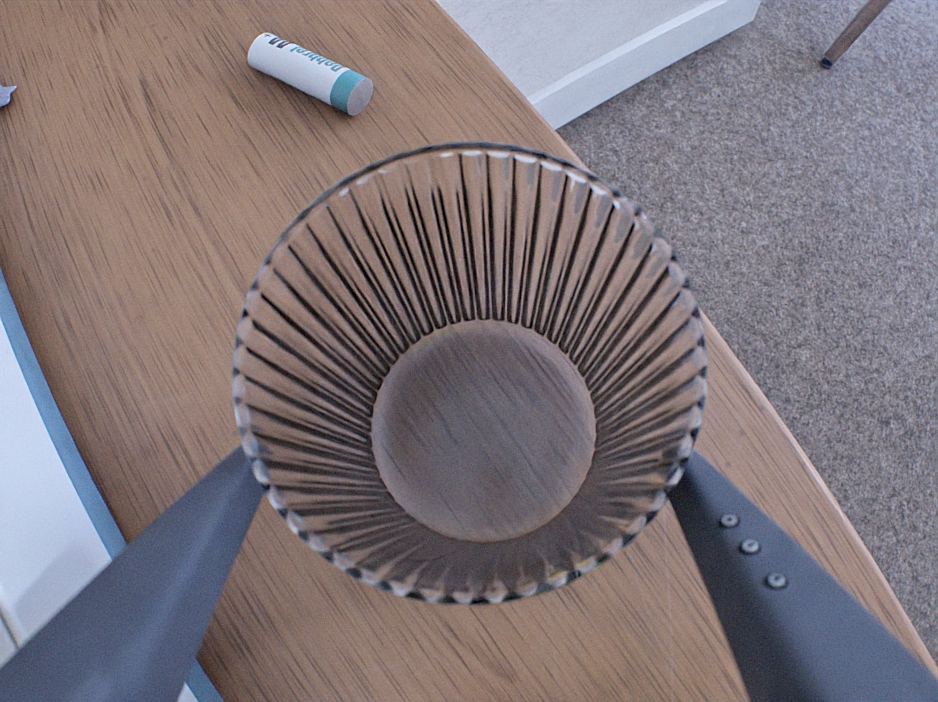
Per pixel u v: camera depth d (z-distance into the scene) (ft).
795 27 3.641
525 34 2.698
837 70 3.558
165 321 0.743
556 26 2.766
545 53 2.911
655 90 3.552
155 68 0.832
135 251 0.766
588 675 0.635
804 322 3.210
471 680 0.639
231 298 0.745
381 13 0.829
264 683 0.646
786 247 3.306
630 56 3.261
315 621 0.660
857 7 3.677
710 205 3.377
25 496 0.527
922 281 3.227
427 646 0.650
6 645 0.407
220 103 0.809
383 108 0.792
